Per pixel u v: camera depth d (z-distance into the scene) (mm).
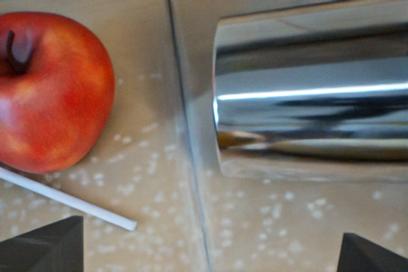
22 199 384
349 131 302
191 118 387
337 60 297
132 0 422
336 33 300
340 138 305
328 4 313
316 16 308
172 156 380
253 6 407
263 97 305
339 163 314
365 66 294
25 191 385
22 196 384
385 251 110
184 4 415
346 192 357
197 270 354
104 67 357
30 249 102
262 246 353
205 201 367
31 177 388
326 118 302
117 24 417
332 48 298
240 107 309
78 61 344
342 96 297
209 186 370
